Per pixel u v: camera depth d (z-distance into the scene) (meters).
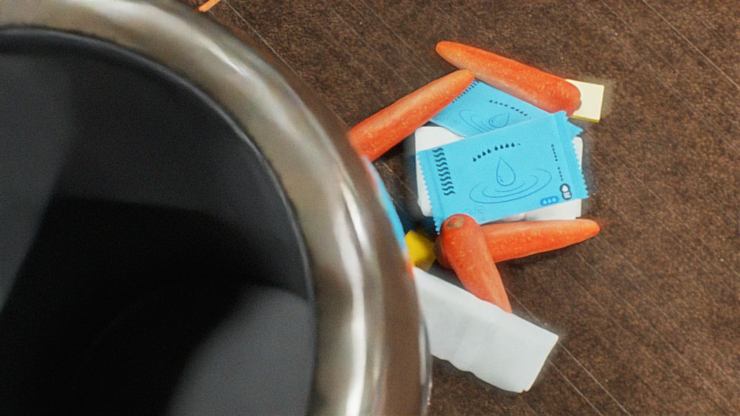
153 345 1.086
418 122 1.085
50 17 0.508
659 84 1.153
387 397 0.463
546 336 1.017
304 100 0.493
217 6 1.195
